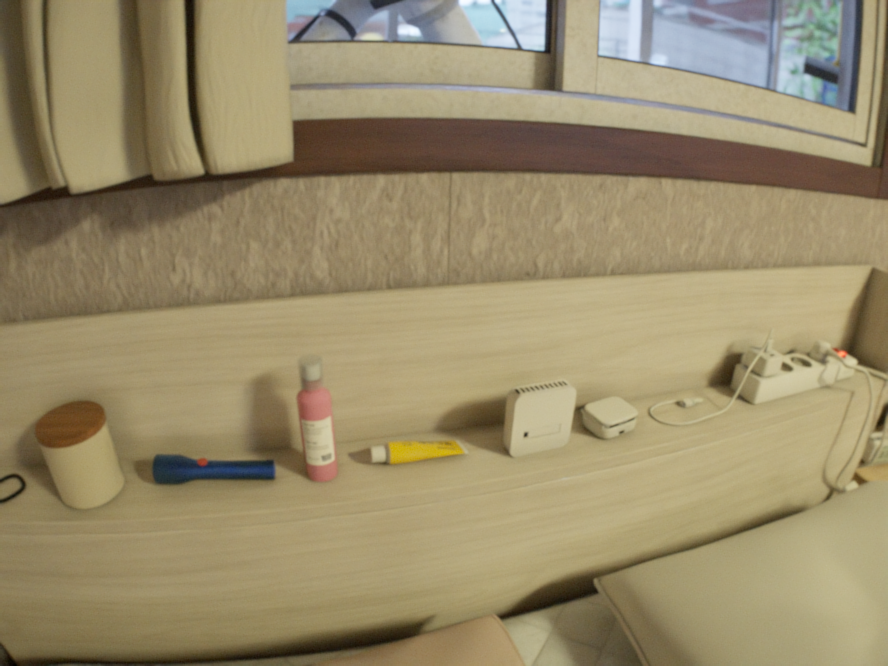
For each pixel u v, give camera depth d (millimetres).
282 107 442
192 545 491
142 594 500
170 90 362
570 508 610
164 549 484
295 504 509
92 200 455
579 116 574
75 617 490
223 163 415
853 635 402
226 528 493
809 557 509
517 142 546
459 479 557
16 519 430
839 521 556
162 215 483
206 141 400
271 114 432
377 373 591
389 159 519
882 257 813
